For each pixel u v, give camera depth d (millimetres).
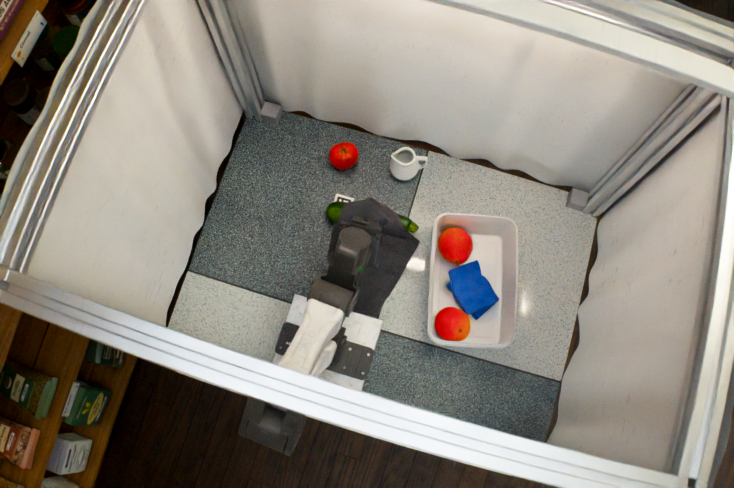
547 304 1343
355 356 1300
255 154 1436
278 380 625
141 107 973
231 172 1426
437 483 1987
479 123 1248
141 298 1184
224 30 1088
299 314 1333
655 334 893
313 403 618
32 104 1285
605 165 1250
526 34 926
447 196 1406
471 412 1288
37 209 682
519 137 1249
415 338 1329
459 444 615
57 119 708
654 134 998
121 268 1064
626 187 1197
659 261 958
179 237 1288
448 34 991
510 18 713
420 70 1129
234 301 1352
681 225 905
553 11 711
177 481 1993
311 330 1025
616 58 904
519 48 967
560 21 707
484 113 1203
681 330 802
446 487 1983
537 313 1338
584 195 1366
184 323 1341
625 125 1074
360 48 1126
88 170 856
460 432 609
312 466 2006
